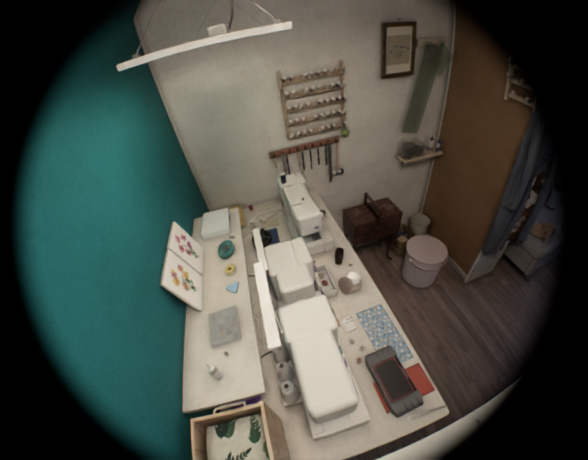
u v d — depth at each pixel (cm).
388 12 123.6
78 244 44.3
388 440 69.6
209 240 116.7
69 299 38.2
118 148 69.4
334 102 148.1
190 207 131.8
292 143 161.2
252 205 183.6
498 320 164.7
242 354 73.7
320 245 130.0
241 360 72.3
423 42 136.5
